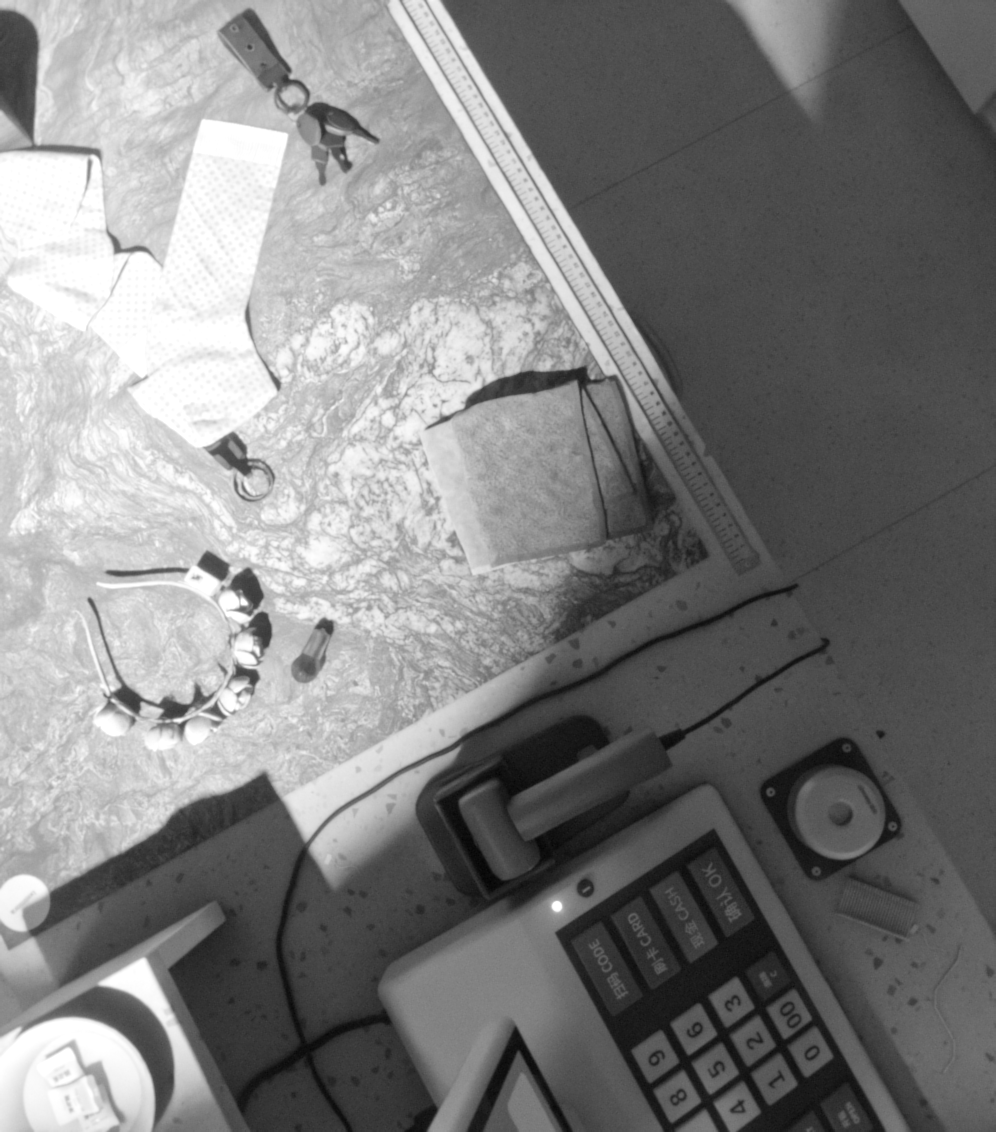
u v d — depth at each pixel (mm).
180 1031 596
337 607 791
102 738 781
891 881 765
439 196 828
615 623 790
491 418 770
